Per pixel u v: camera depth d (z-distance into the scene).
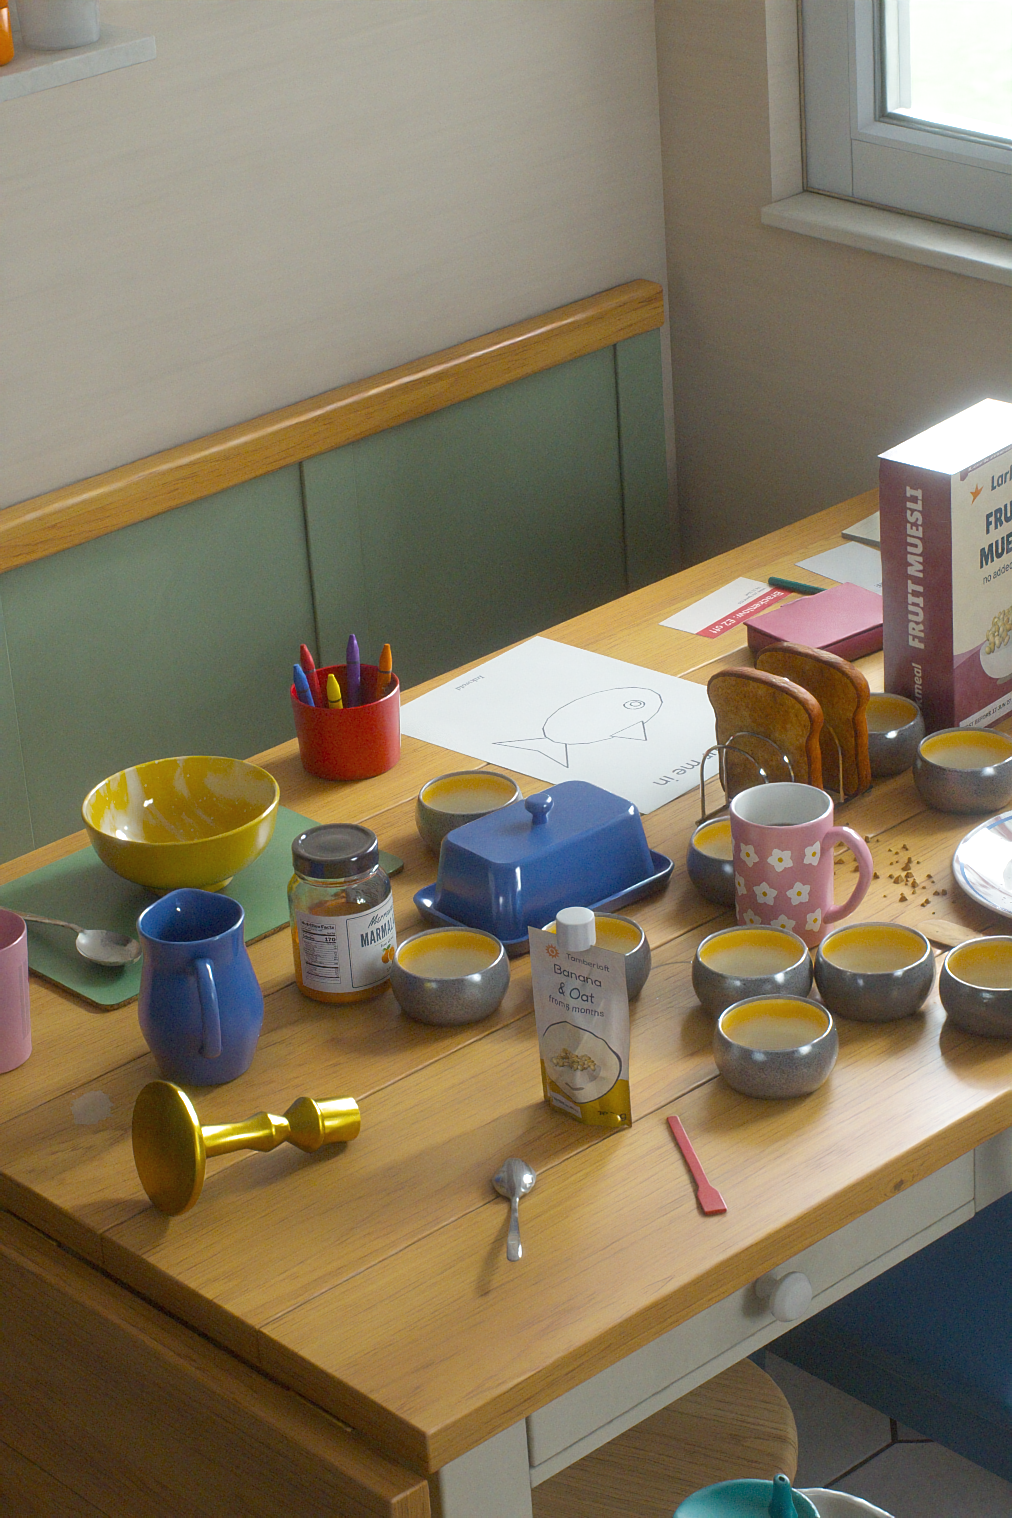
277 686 3.438
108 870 2.814
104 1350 2.346
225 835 2.707
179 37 3.178
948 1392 2.663
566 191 3.542
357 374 3.427
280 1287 2.294
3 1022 2.536
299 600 3.426
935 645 2.884
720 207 3.578
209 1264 2.323
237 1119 2.479
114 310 3.214
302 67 3.279
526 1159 2.410
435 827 2.791
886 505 2.865
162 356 3.264
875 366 3.492
